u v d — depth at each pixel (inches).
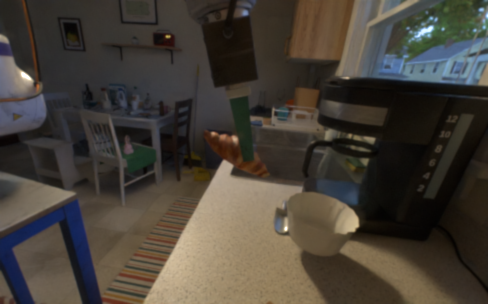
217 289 13.33
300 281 14.29
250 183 26.96
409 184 17.16
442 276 15.52
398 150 19.00
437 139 15.39
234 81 10.47
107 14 104.13
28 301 31.03
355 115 16.15
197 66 105.48
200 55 104.35
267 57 100.18
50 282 49.09
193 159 114.73
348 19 53.67
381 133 15.85
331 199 17.26
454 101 14.39
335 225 16.96
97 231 65.24
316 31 55.60
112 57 111.24
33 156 81.68
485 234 16.32
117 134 127.15
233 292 13.22
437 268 16.19
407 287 14.45
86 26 107.66
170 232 66.79
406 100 14.79
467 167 17.37
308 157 20.99
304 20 55.15
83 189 86.60
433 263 16.63
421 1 31.42
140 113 92.81
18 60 119.87
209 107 112.88
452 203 20.16
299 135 56.05
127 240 62.71
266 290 13.51
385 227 18.48
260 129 57.07
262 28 96.29
